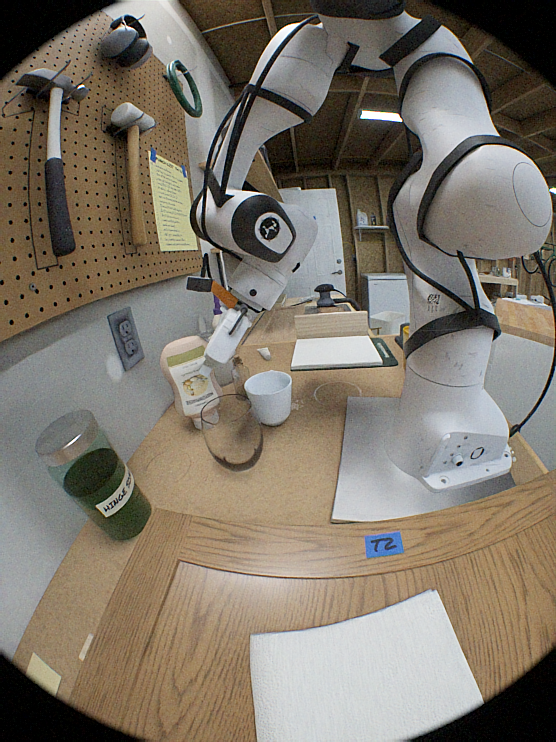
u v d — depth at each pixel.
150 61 0.227
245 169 0.313
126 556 0.212
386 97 1.088
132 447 0.409
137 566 0.162
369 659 0.074
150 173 0.403
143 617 0.112
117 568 0.193
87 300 0.295
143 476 0.351
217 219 0.288
